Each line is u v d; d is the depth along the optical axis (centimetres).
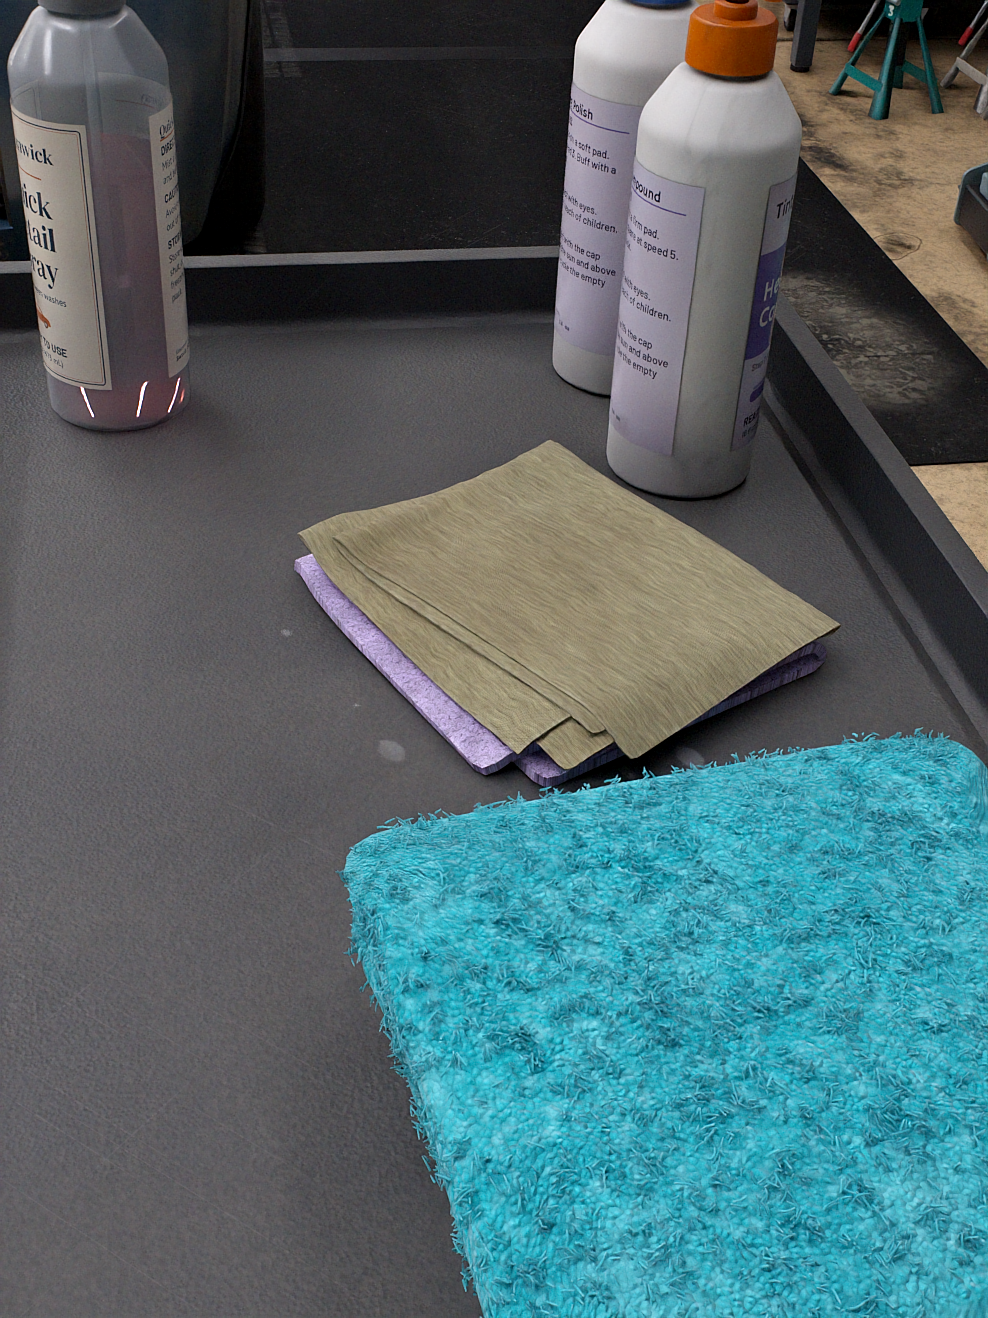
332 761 56.0
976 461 239.0
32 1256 40.8
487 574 61.6
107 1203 42.0
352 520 63.6
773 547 67.8
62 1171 42.7
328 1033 46.7
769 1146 36.7
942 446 241.7
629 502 65.5
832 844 44.8
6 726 56.7
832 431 71.7
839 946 41.7
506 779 55.6
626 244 66.7
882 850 44.6
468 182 315.1
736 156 61.5
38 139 65.3
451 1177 36.8
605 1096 37.7
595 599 60.6
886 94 353.9
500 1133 37.1
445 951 41.3
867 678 61.0
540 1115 37.3
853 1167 36.3
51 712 57.4
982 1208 35.7
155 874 51.3
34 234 68.3
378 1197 42.5
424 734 57.3
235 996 47.6
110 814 53.4
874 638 63.0
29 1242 41.1
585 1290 33.9
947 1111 37.6
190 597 63.2
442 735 57.0
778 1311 33.6
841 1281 34.2
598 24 69.5
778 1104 37.6
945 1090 38.1
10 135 214.1
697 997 40.1
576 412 76.2
